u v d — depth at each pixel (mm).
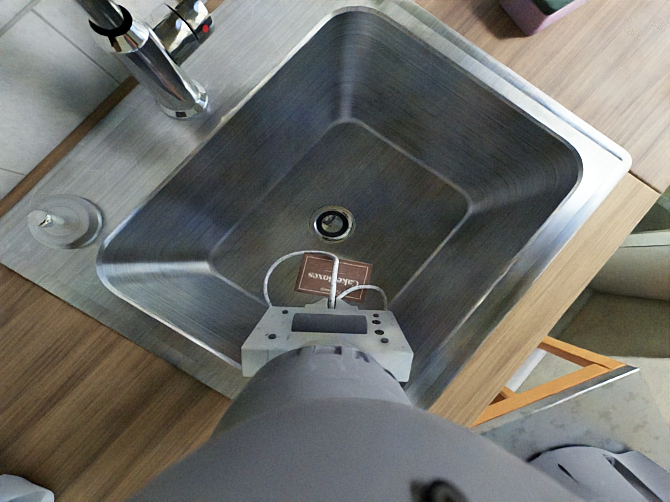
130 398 237
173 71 199
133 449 236
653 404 360
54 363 233
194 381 241
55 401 233
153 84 199
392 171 442
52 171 233
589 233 271
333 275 288
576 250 270
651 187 279
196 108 237
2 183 224
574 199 268
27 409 231
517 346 263
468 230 407
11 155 215
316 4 254
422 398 252
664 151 279
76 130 239
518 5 256
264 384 102
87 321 236
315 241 431
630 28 279
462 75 268
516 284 262
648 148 278
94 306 233
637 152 277
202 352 240
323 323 193
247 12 249
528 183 335
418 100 330
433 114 336
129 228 247
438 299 325
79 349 235
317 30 257
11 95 190
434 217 446
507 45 269
